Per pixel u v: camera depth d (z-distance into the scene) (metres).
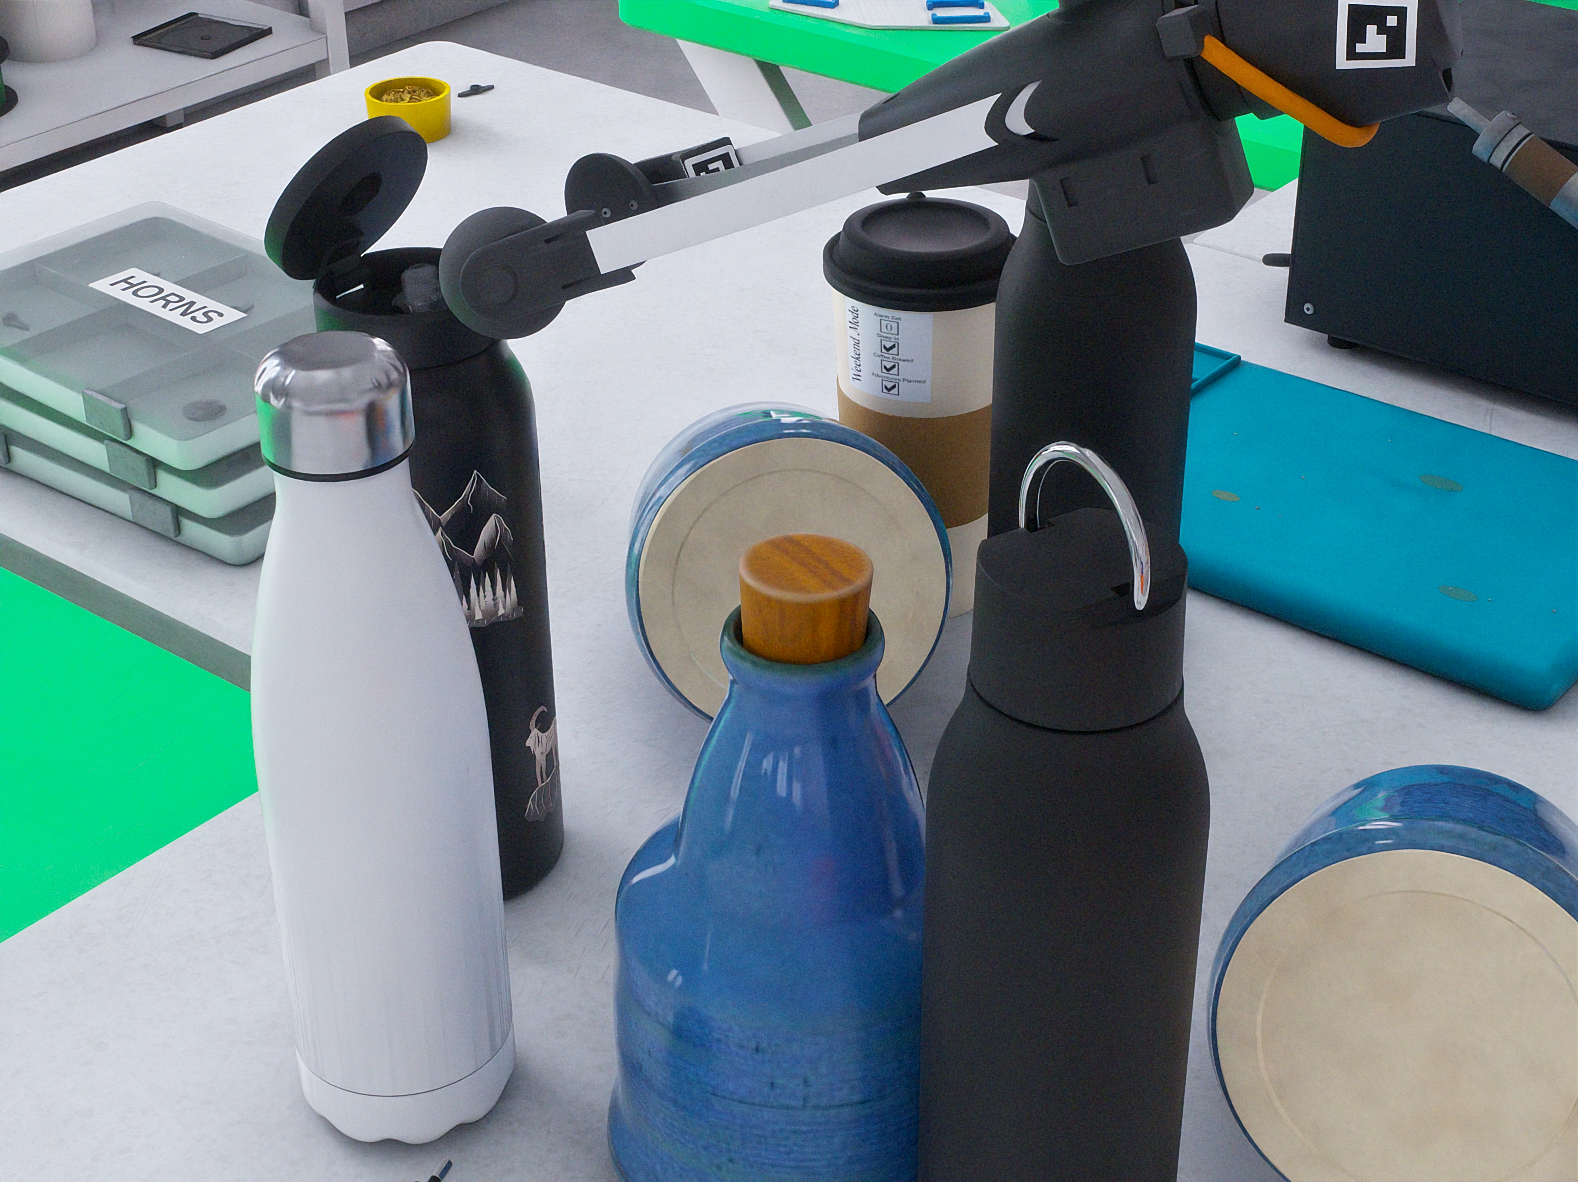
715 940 0.708
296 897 0.757
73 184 1.579
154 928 0.903
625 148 1.623
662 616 0.934
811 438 0.926
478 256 0.738
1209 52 0.675
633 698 1.029
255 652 0.730
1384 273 1.257
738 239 1.492
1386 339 1.272
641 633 0.936
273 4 3.914
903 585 0.943
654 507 0.930
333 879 0.745
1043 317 0.875
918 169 0.705
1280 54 0.677
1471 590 1.057
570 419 1.291
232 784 1.014
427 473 0.814
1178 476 0.917
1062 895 0.611
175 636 1.142
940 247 1.003
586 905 0.911
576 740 1.003
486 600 0.845
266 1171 0.796
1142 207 0.707
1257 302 1.358
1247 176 0.724
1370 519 1.110
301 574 0.707
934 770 0.634
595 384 1.326
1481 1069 0.711
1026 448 0.903
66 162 3.671
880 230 1.018
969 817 0.617
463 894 0.762
